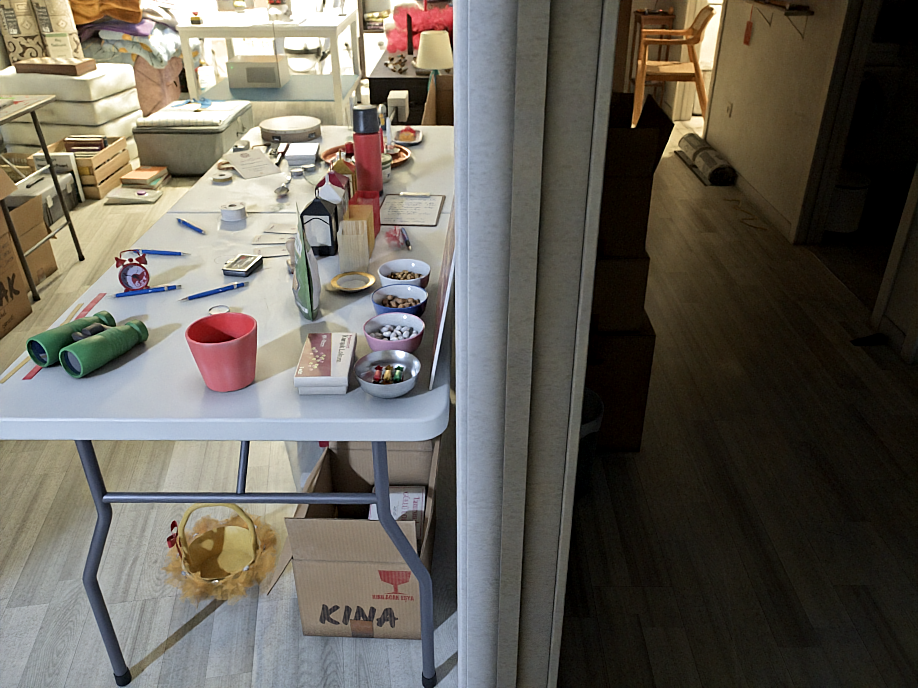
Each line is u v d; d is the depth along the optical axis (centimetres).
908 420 239.4
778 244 366.4
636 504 205.8
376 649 165.6
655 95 627.1
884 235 376.3
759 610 174.5
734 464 220.6
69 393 119.5
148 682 158.6
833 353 275.9
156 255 167.7
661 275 335.6
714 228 385.2
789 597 177.8
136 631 169.9
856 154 434.6
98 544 138.3
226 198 201.1
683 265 345.0
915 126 439.9
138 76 570.7
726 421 239.3
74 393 119.5
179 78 676.7
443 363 127.1
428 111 314.6
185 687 157.6
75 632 169.7
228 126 462.2
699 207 412.7
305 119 260.0
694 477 215.6
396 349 124.1
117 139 456.0
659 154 184.0
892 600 176.9
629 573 184.4
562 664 162.1
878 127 427.0
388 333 128.7
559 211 76.8
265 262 164.2
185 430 114.3
